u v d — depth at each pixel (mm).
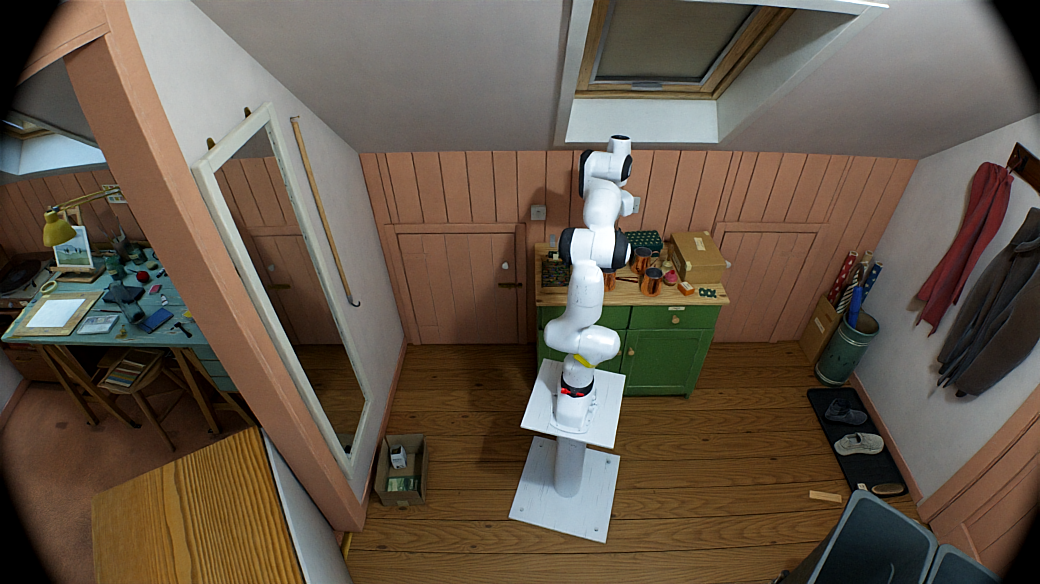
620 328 2258
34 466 2270
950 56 1185
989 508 1695
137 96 845
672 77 1902
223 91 1153
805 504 2178
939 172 2013
